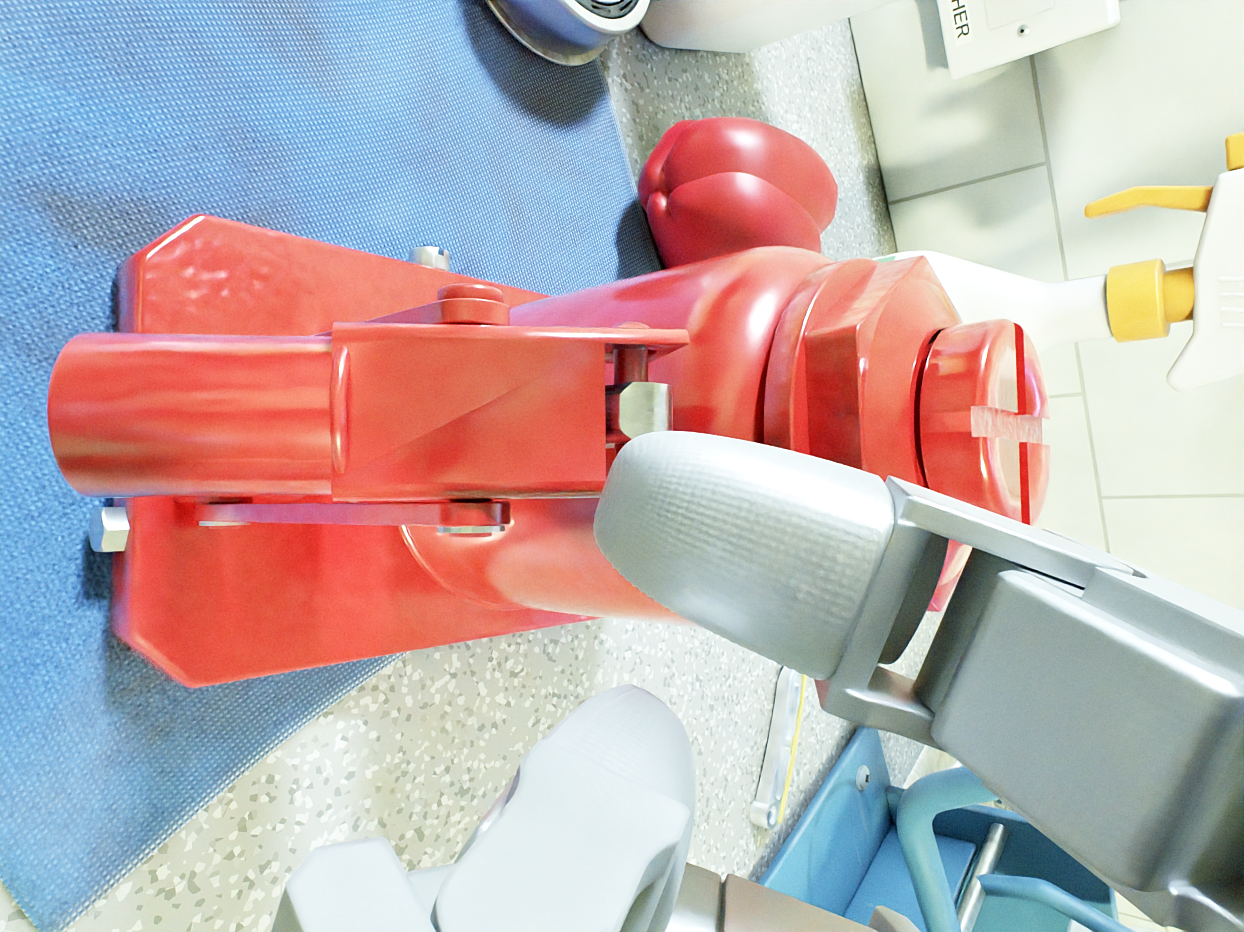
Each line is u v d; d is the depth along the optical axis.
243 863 0.230
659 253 0.384
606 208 0.355
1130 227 0.500
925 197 0.562
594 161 0.351
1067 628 0.078
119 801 0.206
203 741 0.222
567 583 0.221
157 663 0.202
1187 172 0.473
